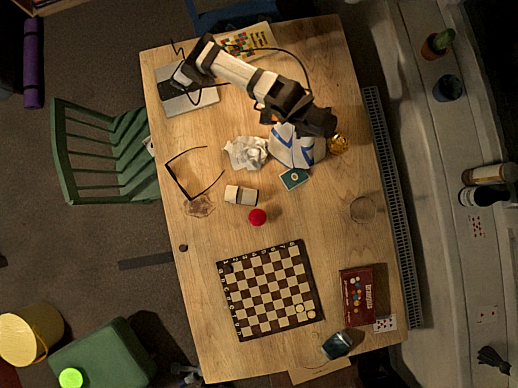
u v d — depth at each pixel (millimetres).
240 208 1204
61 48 2007
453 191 1022
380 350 1926
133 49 2004
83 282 1942
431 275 1250
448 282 1033
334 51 1229
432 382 1343
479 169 926
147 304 1938
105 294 1939
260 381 1918
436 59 1041
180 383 1868
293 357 1181
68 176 1126
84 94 1992
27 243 1951
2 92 1743
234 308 1181
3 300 1934
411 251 1327
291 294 1183
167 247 1953
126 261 1948
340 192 1207
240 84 761
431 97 1035
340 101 1221
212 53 752
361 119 1218
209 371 1178
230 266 1185
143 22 2013
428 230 1220
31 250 1949
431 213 1174
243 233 1200
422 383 1465
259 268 1187
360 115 1219
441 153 1028
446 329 1169
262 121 882
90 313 1934
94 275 1944
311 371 1435
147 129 1523
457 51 1023
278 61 1227
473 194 928
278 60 1227
